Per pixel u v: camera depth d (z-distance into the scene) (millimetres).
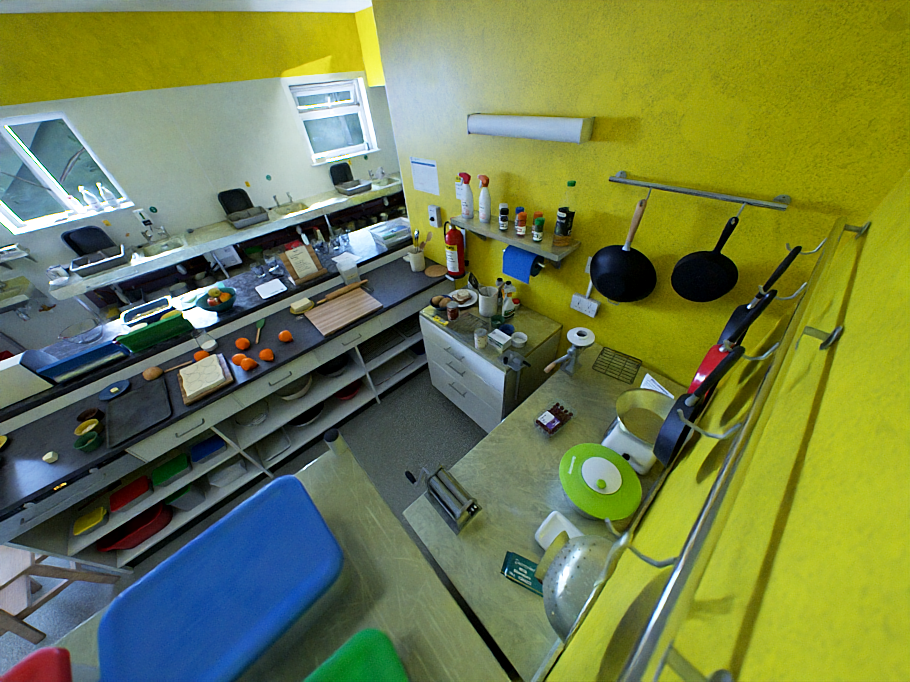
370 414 2498
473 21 1288
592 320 1629
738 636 247
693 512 556
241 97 3258
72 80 2509
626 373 1487
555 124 1176
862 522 209
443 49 1462
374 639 256
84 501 1684
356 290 2192
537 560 955
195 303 1906
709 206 1022
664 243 1182
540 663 787
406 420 2431
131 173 2991
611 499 935
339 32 3543
